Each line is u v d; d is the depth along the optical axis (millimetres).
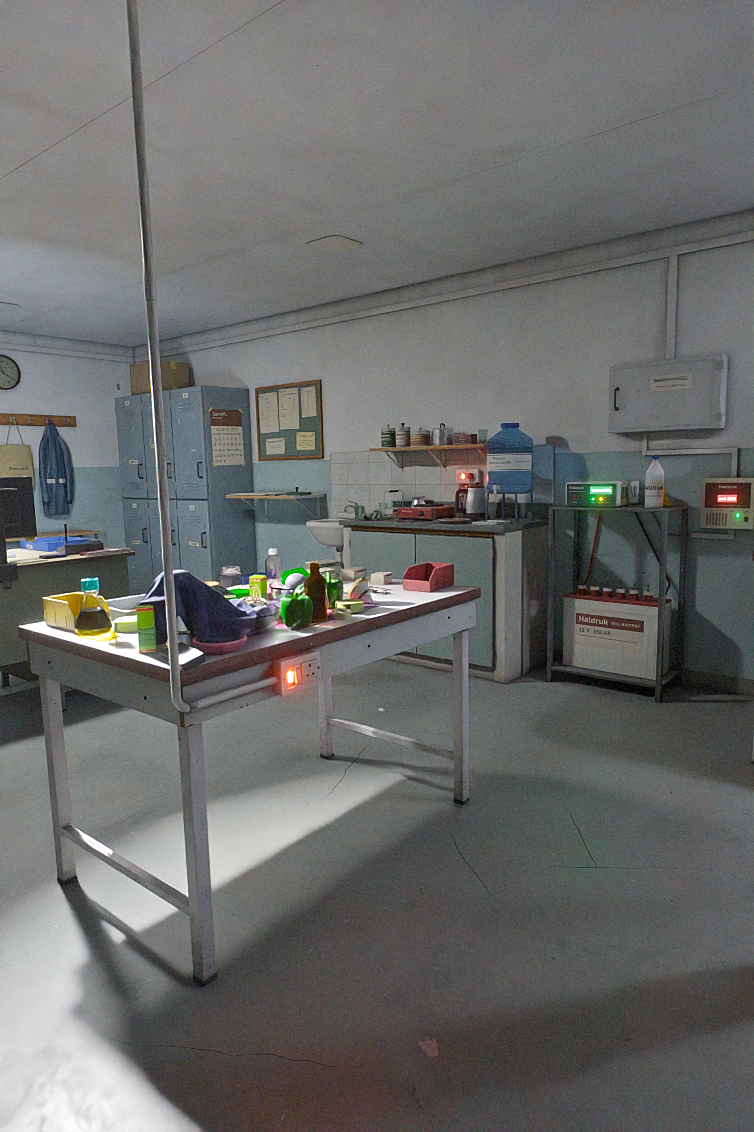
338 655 1873
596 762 2785
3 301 4681
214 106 2230
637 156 2667
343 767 2791
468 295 4226
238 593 2147
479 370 4258
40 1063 1423
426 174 2788
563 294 3872
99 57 1953
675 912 1852
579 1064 1392
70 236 3425
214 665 1543
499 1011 1531
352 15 1795
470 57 1993
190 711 1488
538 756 2854
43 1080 1383
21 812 2480
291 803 2501
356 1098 1328
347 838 2257
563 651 3839
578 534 3950
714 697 3511
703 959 1676
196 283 4339
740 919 1818
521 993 1581
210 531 5399
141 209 1326
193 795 1562
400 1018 1517
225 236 3476
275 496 5038
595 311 3772
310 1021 1515
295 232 3440
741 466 3417
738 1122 1263
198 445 5337
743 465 3411
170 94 2153
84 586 1808
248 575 5548
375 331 4719
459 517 4364
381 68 2038
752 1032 1460
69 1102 1333
